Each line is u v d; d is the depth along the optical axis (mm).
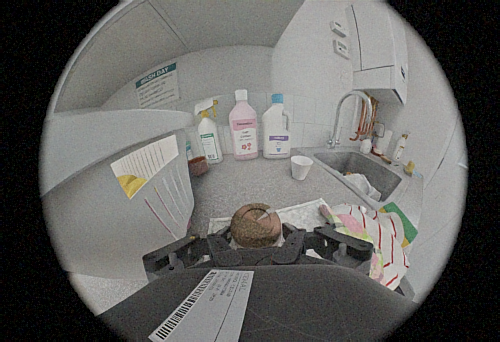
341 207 143
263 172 324
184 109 351
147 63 152
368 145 420
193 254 63
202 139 353
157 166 197
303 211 175
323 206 151
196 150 465
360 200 168
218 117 404
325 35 186
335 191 214
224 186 270
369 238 73
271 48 260
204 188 264
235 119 326
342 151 482
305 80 355
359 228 92
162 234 79
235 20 108
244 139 368
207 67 278
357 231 91
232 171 342
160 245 69
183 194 154
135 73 158
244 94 294
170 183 114
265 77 341
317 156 463
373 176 358
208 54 244
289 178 285
